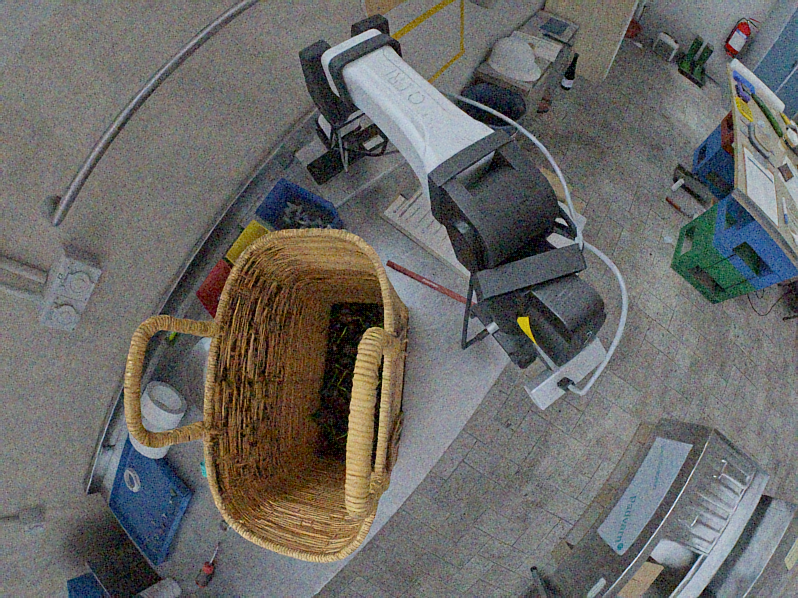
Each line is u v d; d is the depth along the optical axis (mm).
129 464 545
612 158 1525
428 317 567
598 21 1258
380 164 654
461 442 1253
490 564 1060
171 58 297
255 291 354
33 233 259
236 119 538
